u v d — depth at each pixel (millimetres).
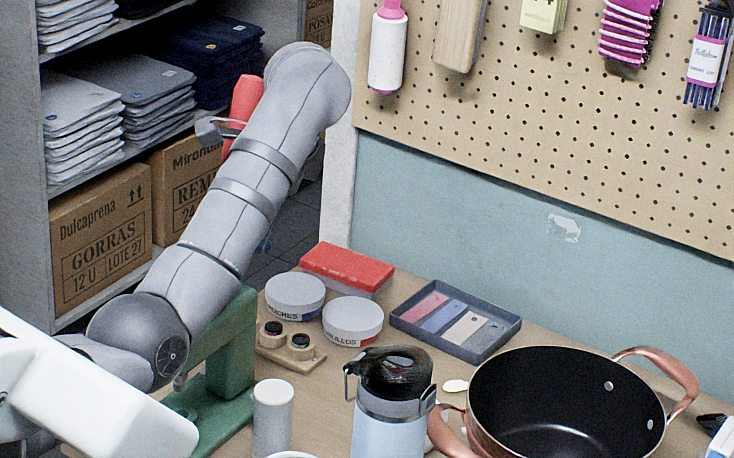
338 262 1888
